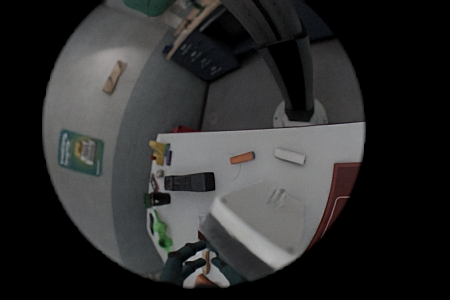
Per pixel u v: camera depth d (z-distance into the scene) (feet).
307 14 1.002
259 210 0.226
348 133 0.196
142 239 2.833
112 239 1.950
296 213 0.208
